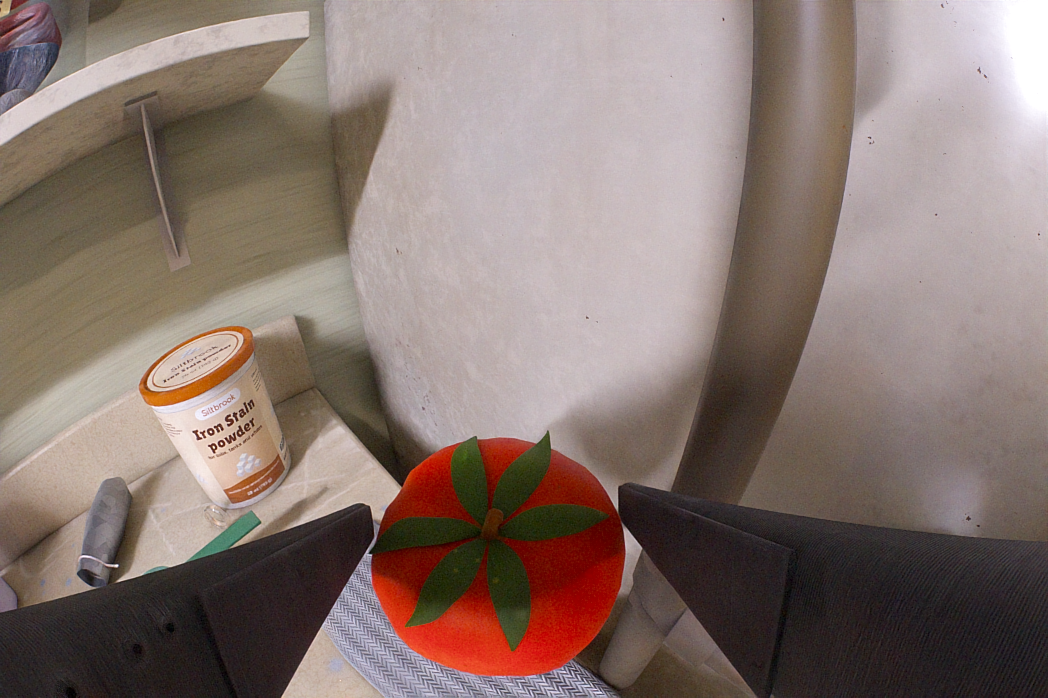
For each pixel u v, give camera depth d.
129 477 0.314
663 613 0.143
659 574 0.131
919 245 0.082
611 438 0.235
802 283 0.066
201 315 0.333
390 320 0.395
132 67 0.088
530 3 0.131
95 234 0.215
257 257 0.350
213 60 0.125
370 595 0.242
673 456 0.205
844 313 0.113
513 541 0.079
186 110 0.201
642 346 0.191
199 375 0.240
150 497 0.306
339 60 0.260
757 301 0.072
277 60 0.168
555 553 0.077
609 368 0.213
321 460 0.353
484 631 0.070
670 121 0.127
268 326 0.378
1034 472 0.065
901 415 0.108
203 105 0.210
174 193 0.257
